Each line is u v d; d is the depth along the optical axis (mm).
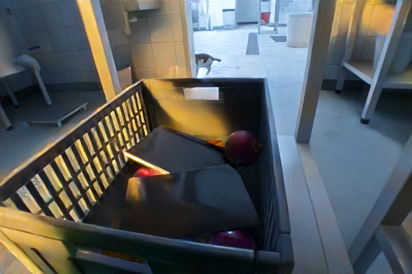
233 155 436
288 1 5638
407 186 337
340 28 1431
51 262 278
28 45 2003
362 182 819
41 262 288
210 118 655
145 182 410
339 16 1395
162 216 339
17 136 1402
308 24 3047
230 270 180
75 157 396
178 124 690
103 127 475
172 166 453
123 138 554
